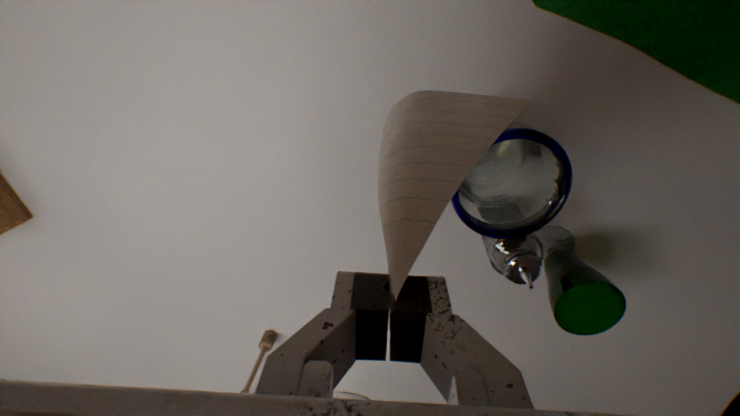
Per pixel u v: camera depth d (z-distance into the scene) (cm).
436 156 13.3
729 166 42.3
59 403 6.2
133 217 51.6
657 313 51.0
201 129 45.6
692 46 37.3
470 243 49.0
